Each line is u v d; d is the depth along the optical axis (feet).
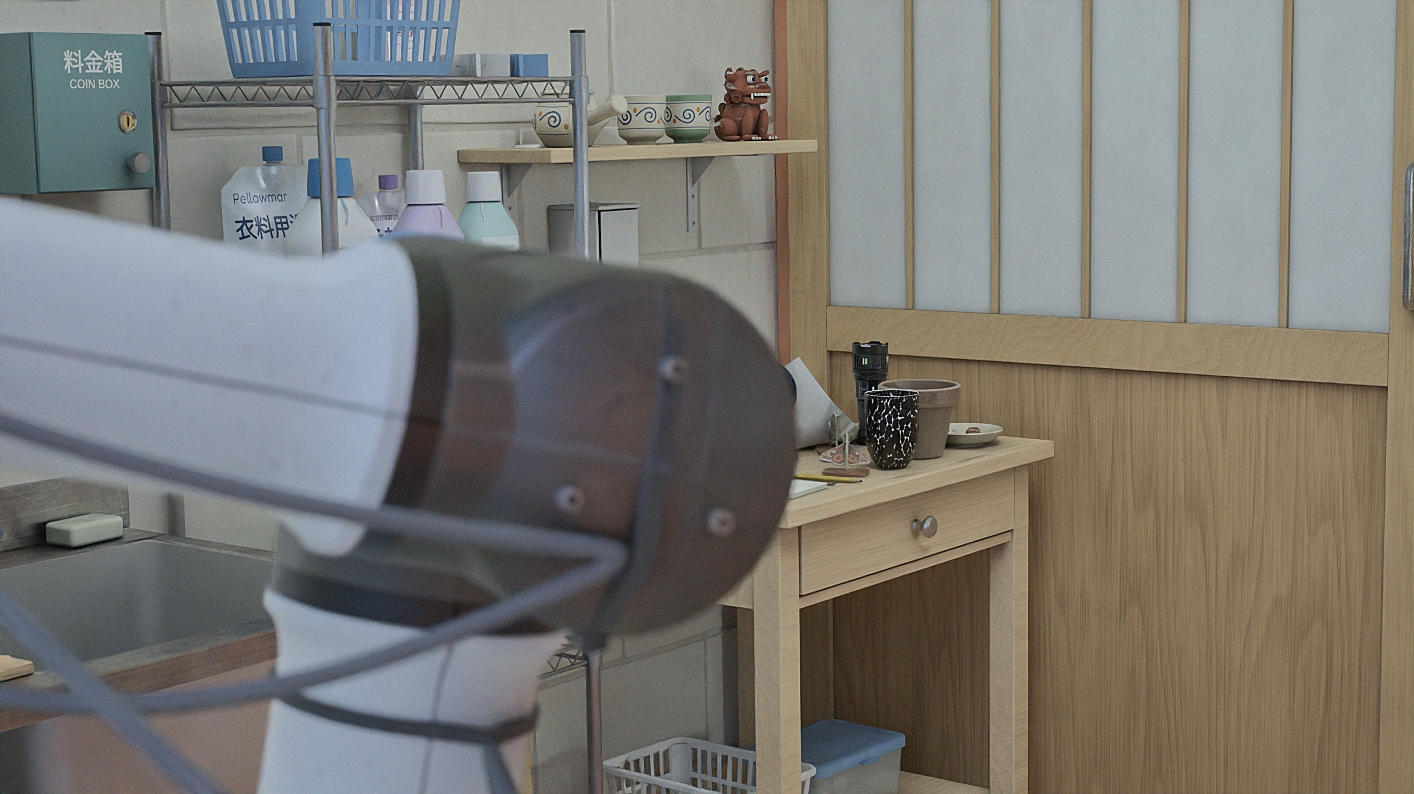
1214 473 10.075
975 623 10.964
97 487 8.180
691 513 1.416
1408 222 9.223
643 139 10.084
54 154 7.620
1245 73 9.775
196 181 8.518
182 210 8.475
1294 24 9.611
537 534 1.356
